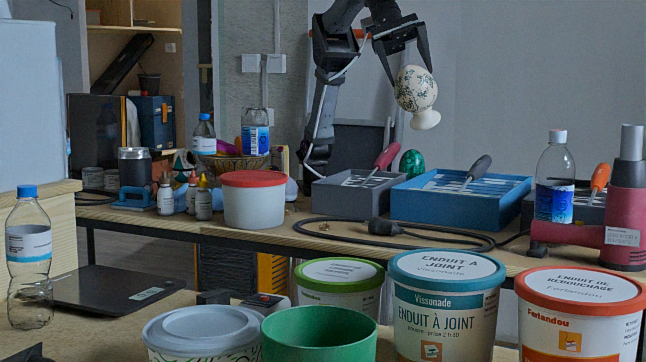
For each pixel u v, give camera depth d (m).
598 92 2.705
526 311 0.840
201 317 0.927
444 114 2.976
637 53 2.627
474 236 1.472
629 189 1.239
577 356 0.802
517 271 1.277
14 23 1.152
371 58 3.079
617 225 1.255
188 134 4.922
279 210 1.556
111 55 6.372
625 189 1.241
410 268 0.912
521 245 1.421
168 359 0.839
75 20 5.205
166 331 0.864
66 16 5.236
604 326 0.791
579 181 1.722
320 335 0.897
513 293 2.965
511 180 1.788
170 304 1.153
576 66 2.724
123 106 2.047
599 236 1.288
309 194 1.873
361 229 1.540
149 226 1.633
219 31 3.392
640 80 2.636
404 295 0.896
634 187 1.240
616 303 0.786
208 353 0.825
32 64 1.186
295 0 3.194
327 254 1.473
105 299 1.122
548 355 0.820
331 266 1.022
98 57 6.237
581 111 2.741
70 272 1.255
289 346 0.773
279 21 3.241
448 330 0.875
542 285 0.849
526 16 2.776
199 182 1.598
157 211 1.701
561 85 2.758
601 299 0.803
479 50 2.874
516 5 2.786
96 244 4.451
